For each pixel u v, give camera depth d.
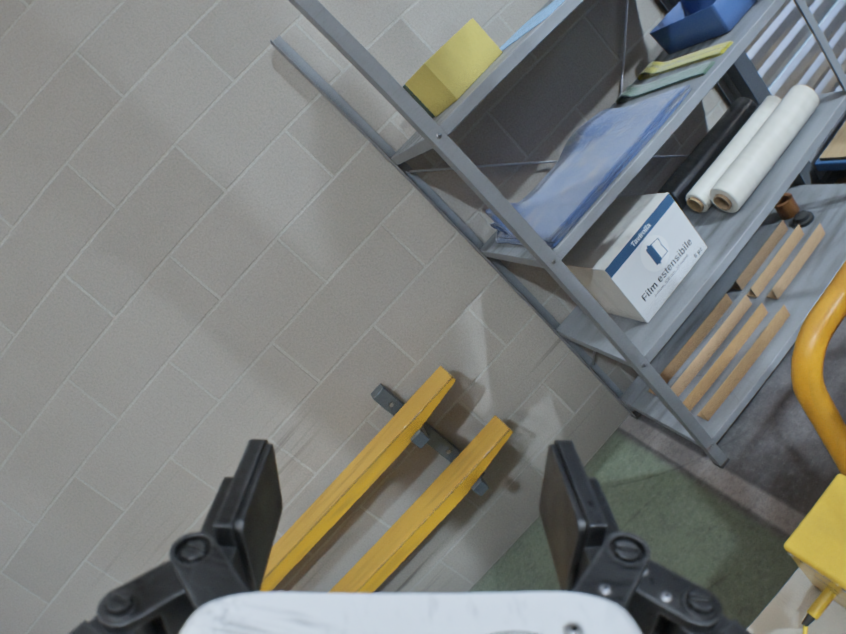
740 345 1.642
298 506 1.722
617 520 1.699
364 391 1.708
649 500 1.659
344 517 1.773
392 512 1.817
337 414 1.698
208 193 1.471
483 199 1.194
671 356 1.873
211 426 1.597
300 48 1.460
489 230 1.716
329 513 1.545
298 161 1.521
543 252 1.235
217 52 1.402
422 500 1.720
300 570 1.768
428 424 1.759
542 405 1.893
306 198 1.548
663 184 1.858
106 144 1.369
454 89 1.261
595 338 1.596
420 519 1.651
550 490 0.164
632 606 0.124
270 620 0.100
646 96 1.519
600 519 0.134
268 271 1.559
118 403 1.508
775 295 1.648
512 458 1.902
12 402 1.418
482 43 1.304
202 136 1.437
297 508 1.722
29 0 1.227
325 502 1.589
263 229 1.532
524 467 1.924
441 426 1.803
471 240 1.683
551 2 1.429
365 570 1.666
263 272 1.555
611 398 1.969
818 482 1.266
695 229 1.583
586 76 1.704
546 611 0.104
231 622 0.099
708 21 1.391
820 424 0.541
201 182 1.460
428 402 1.560
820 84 1.883
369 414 1.727
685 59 1.468
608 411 1.977
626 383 1.975
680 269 1.458
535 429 1.905
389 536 1.709
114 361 1.484
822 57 1.859
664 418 1.698
